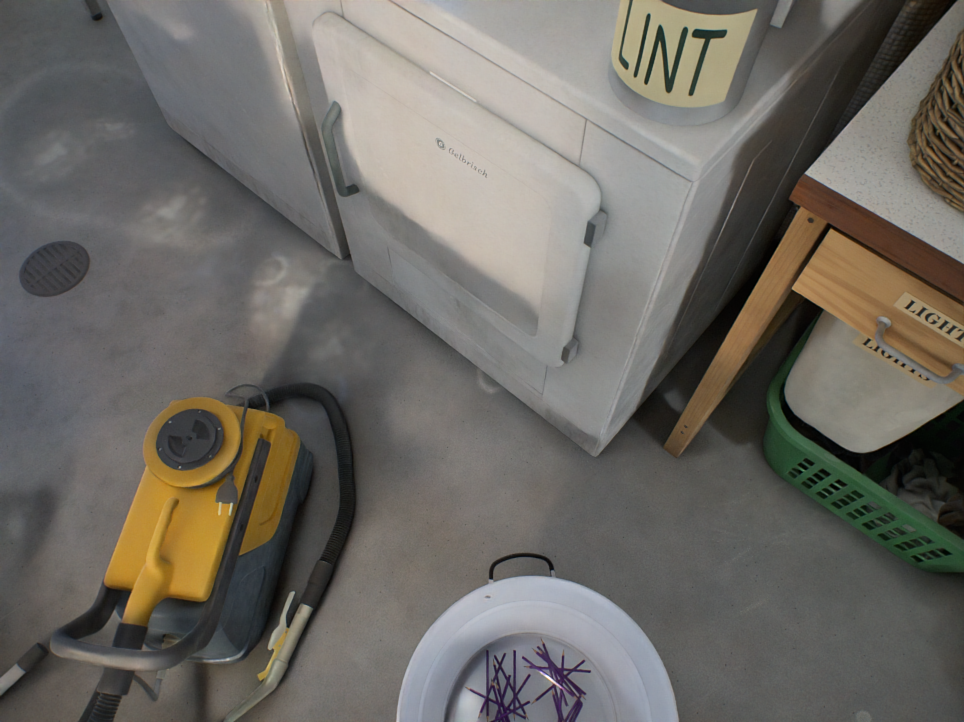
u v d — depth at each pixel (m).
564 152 0.943
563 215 0.979
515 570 1.499
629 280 1.040
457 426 1.646
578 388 1.396
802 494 1.572
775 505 1.561
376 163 1.255
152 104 2.113
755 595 1.475
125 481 1.588
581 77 0.859
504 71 0.915
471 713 1.373
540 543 1.524
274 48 1.289
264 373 1.709
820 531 1.535
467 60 0.949
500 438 1.633
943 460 1.528
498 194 1.059
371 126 1.177
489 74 0.939
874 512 1.414
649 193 0.887
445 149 1.073
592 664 1.394
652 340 1.234
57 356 1.731
